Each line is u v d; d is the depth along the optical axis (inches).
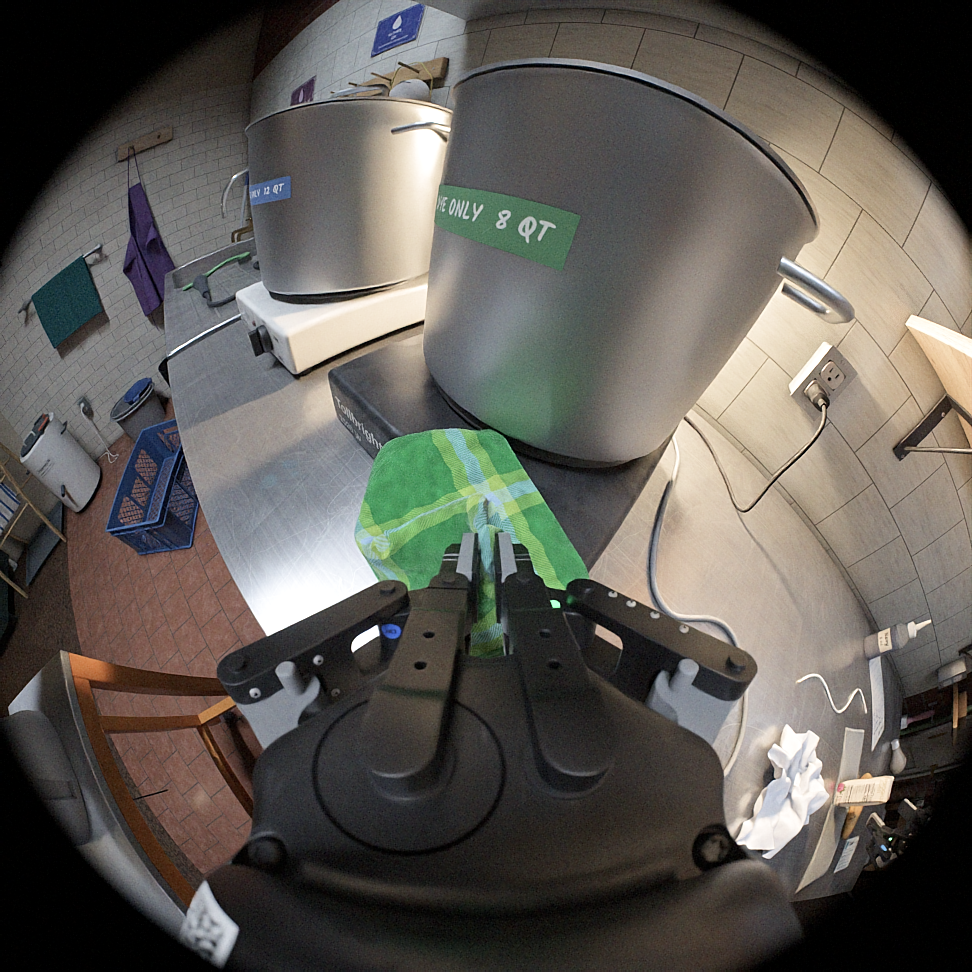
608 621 2.79
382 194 7.51
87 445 29.80
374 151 5.70
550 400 5.87
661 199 2.36
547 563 6.06
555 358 5.10
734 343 4.50
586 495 7.45
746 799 4.84
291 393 11.17
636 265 3.32
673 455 13.88
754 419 14.53
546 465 7.72
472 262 4.52
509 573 3.81
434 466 6.62
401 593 3.21
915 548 6.55
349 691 2.60
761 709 7.15
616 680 2.74
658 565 10.09
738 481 14.37
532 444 7.01
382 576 6.48
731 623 9.22
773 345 11.14
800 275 2.16
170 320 13.75
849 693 7.32
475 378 6.37
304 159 4.92
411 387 8.39
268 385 11.20
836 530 12.50
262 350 10.81
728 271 2.95
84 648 15.55
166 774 13.53
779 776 4.68
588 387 5.39
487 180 3.18
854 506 10.76
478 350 5.80
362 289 11.65
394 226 9.09
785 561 11.84
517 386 5.91
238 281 18.58
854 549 11.52
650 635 2.42
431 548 5.77
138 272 21.59
